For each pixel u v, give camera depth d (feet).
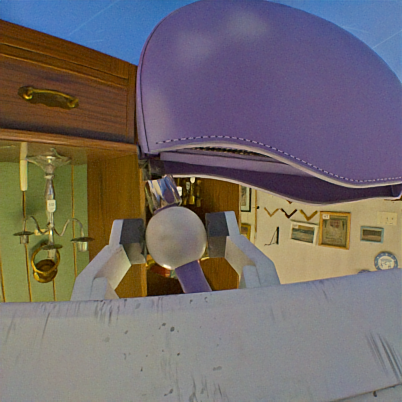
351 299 0.265
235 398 0.205
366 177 0.465
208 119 0.415
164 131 0.405
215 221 0.391
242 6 0.493
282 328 0.247
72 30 1.283
